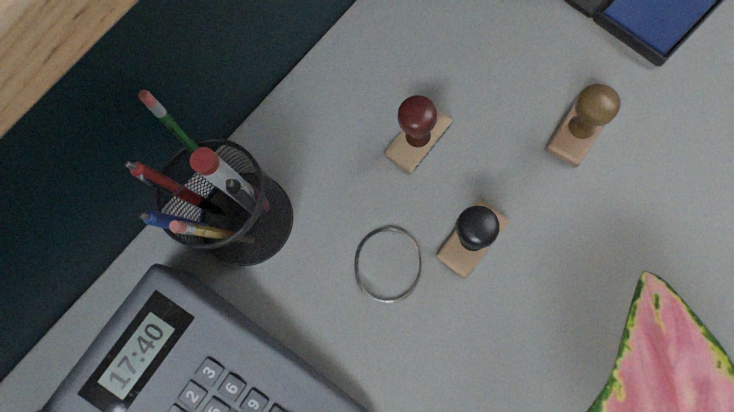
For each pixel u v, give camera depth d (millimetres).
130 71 369
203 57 419
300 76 527
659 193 457
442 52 515
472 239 398
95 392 402
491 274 456
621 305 437
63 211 407
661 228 449
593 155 472
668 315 310
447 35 519
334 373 451
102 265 494
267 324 469
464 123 494
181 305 415
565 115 484
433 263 465
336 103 515
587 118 416
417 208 479
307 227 487
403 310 458
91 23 195
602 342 432
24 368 485
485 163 482
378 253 473
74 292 487
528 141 482
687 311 310
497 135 487
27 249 403
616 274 444
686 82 478
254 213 393
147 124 418
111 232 472
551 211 464
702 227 445
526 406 427
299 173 501
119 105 382
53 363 483
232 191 359
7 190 352
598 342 432
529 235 461
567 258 452
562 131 464
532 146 481
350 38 531
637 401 279
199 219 487
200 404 409
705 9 479
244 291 479
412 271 465
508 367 436
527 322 443
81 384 402
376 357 450
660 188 457
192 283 441
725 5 493
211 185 488
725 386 279
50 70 194
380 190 487
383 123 504
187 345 413
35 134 341
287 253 483
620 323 434
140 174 373
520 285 451
